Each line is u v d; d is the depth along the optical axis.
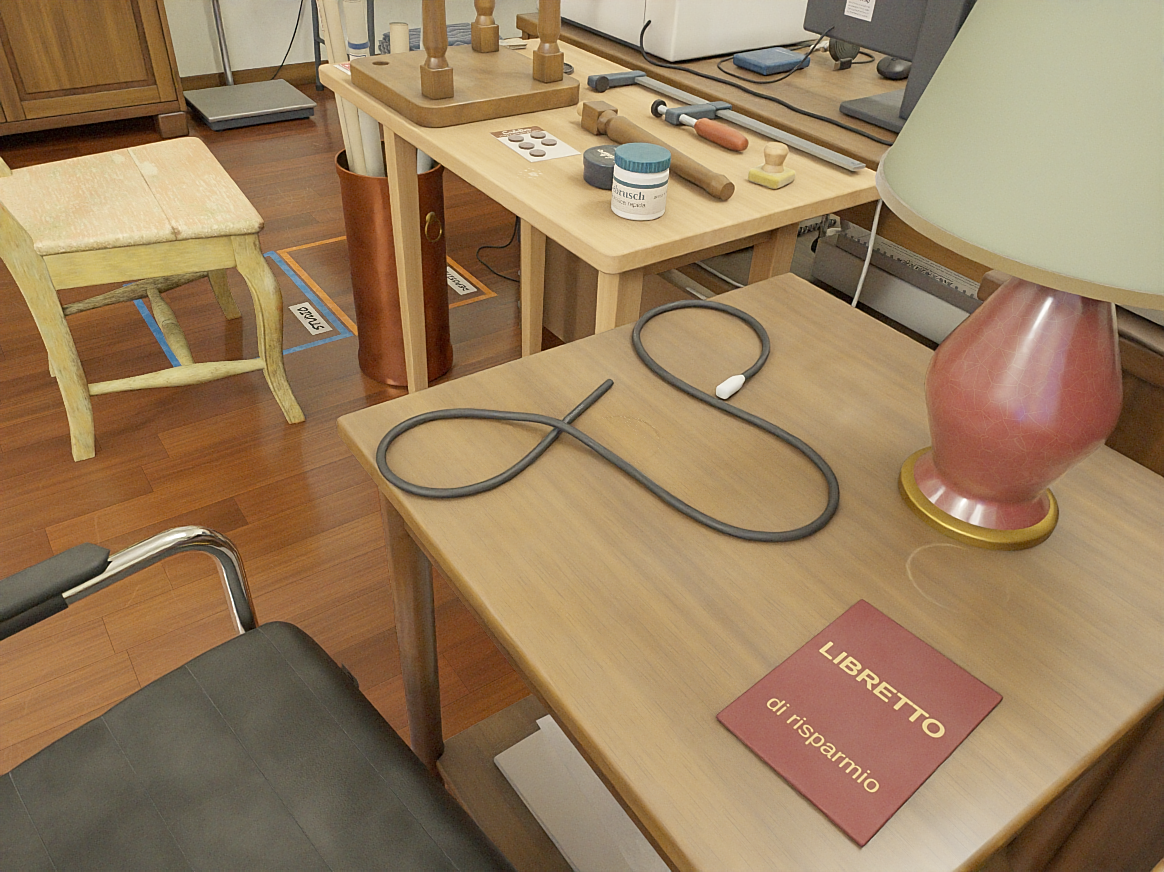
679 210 1.045
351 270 1.891
